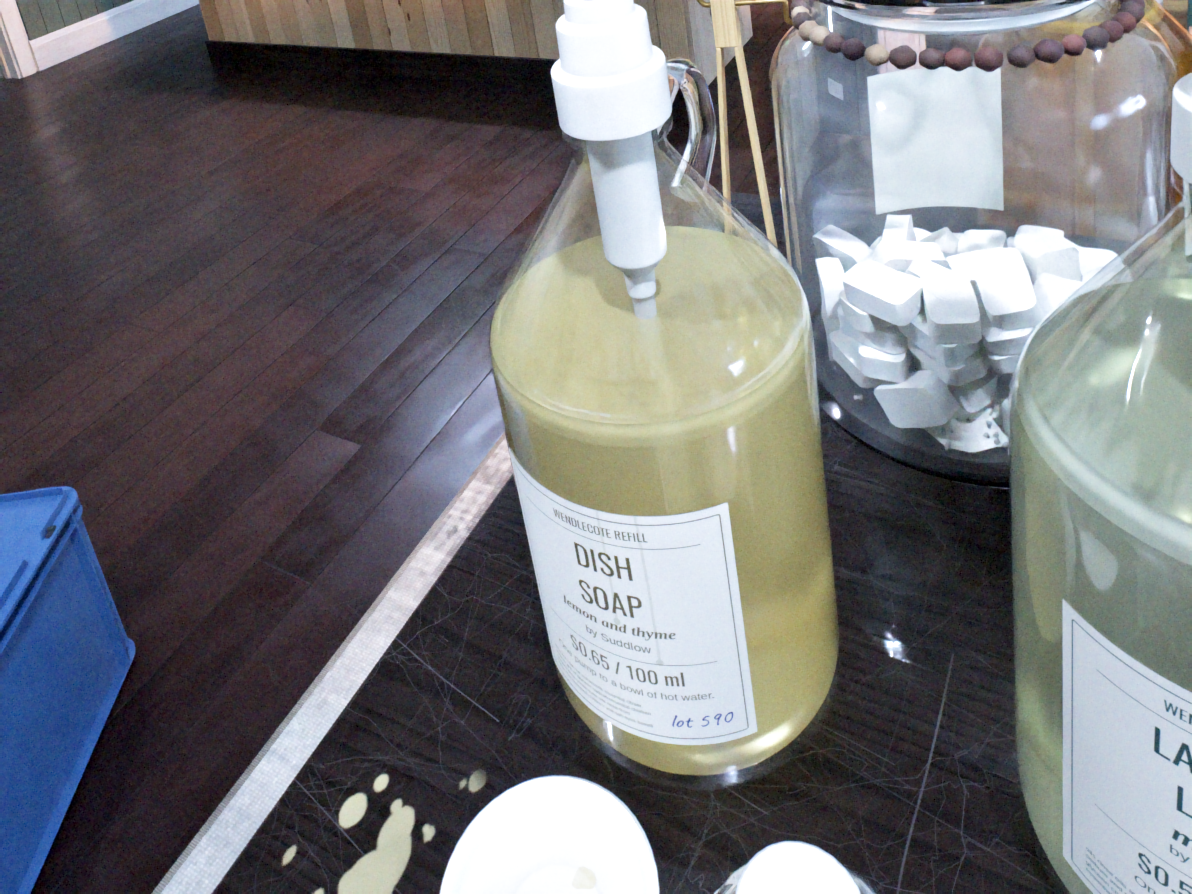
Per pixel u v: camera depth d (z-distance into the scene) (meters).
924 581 0.458
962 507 0.493
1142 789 0.277
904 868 0.351
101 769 1.344
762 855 0.242
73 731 1.349
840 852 0.359
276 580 1.604
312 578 1.596
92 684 1.408
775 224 0.772
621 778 0.395
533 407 0.346
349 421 1.949
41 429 2.079
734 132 2.911
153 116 3.853
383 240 2.623
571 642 0.382
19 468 1.971
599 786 0.374
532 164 2.919
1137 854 0.286
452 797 0.399
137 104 4.024
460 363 2.069
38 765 1.269
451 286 2.357
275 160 3.250
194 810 1.272
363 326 2.255
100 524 1.787
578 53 0.340
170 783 1.311
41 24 4.743
